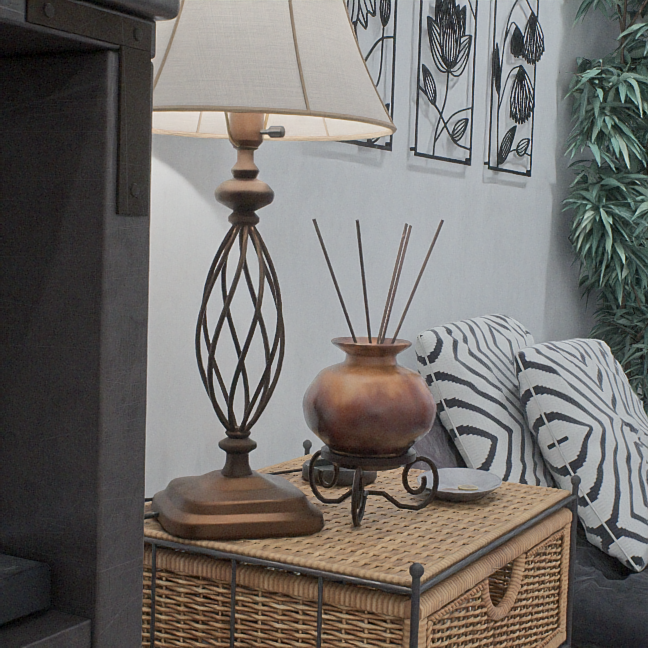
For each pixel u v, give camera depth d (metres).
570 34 2.706
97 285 0.680
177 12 0.702
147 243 0.709
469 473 1.464
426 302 2.084
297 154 1.655
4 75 0.707
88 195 0.680
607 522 1.854
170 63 1.104
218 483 1.215
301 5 1.125
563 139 2.711
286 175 1.633
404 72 1.943
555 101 2.642
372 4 1.827
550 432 1.907
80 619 0.692
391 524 1.256
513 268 2.470
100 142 0.673
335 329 1.789
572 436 1.897
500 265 2.401
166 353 1.414
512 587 1.284
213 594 1.170
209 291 1.209
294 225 1.661
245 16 1.105
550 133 2.626
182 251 1.429
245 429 1.238
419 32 1.960
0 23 0.595
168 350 1.417
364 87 1.160
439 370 1.916
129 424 0.705
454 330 1.974
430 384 1.927
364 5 1.803
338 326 1.797
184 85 1.086
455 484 1.439
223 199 1.205
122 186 0.681
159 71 1.104
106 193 0.674
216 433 1.521
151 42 0.698
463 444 1.914
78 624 0.684
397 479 1.488
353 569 1.076
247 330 1.570
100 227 0.676
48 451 0.705
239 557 1.126
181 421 1.450
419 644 1.055
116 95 0.674
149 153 0.705
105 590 0.695
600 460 1.891
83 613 0.698
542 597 1.384
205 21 1.108
